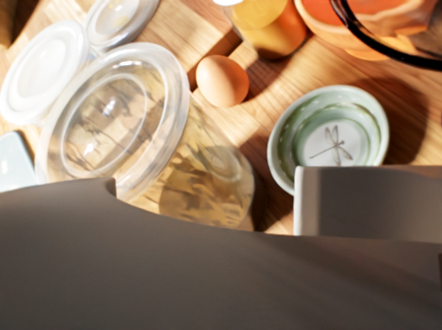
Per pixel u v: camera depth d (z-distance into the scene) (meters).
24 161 0.555
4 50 0.733
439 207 0.065
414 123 0.360
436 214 0.066
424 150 0.347
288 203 0.386
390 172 0.078
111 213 0.052
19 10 0.773
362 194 0.086
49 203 0.057
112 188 0.082
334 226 0.094
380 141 0.350
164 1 0.561
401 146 0.357
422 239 0.070
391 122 0.370
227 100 0.434
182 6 0.539
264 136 0.427
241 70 0.433
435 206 0.066
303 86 0.429
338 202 0.092
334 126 0.385
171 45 0.517
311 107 0.396
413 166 0.082
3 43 0.709
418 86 0.371
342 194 0.091
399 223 0.077
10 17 0.753
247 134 0.437
